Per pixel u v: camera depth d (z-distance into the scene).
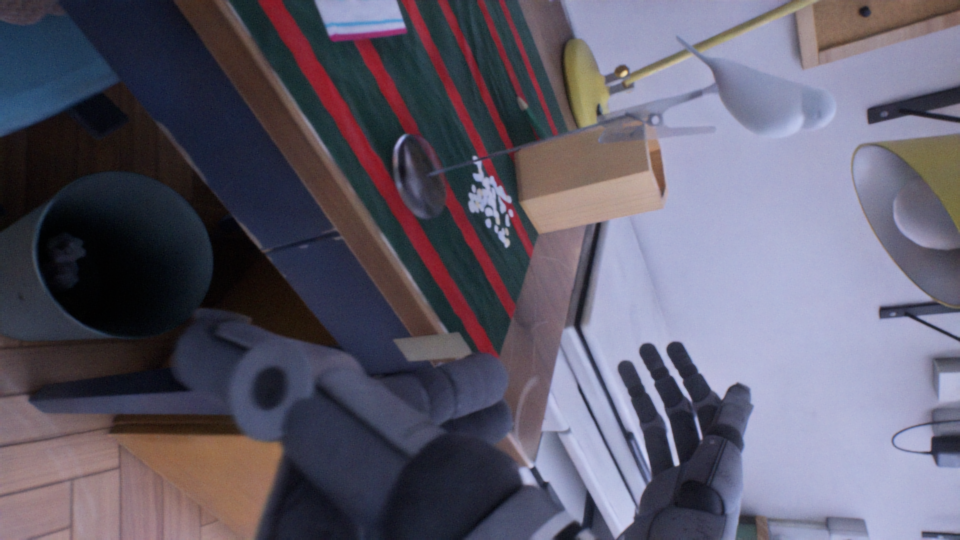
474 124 0.368
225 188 0.310
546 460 0.588
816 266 0.775
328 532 0.089
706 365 0.972
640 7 0.625
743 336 0.902
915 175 0.411
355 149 0.252
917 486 1.013
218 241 1.014
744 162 0.708
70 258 0.763
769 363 0.924
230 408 0.104
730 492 0.311
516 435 0.347
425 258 0.288
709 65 0.214
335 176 0.241
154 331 0.632
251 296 0.887
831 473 1.063
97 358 0.803
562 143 0.396
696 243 0.811
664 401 0.420
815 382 0.920
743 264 0.810
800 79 0.624
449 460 0.079
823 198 0.707
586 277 0.565
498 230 0.372
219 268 1.006
